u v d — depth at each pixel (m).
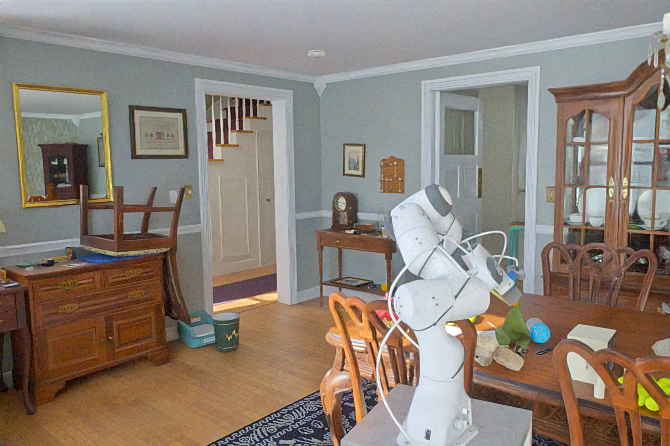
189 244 4.356
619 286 2.524
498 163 6.293
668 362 1.101
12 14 3.008
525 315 2.206
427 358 1.303
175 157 4.173
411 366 1.823
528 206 4.092
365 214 5.151
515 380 1.559
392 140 4.887
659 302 3.152
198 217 4.406
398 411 1.436
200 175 4.373
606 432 1.418
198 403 3.142
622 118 3.206
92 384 3.434
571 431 1.344
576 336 1.543
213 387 3.363
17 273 3.118
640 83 3.120
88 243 3.570
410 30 3.501
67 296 3.236
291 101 5.104
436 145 4.631
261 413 3.006
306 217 5.376
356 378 1.838
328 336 2.034
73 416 3.000
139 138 3.949
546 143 3.969
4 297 2.886
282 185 5.196
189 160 4.306
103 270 3.398
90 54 3.655
